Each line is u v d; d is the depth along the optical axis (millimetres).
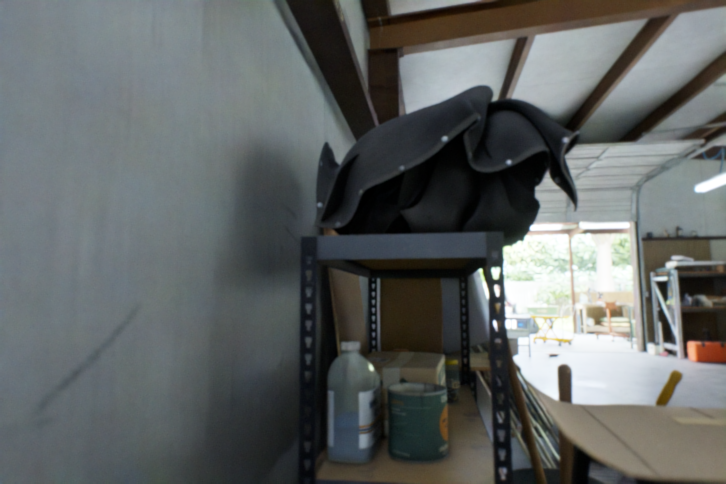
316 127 2366
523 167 1254
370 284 2330
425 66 5499
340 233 1342
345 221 1243
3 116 627
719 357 7815
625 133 8762
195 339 1115
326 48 2213
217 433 1214
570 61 5680
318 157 2384
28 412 657
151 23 974
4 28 632
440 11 4158
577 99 6903
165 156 1011
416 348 2324
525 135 1176
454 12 4191
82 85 773
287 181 1842
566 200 9684
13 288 638
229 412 1285
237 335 1345
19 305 646
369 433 1188
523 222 1154
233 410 1310
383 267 2152
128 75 894
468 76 5839
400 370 1402
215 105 1252
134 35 916
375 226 1215
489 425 3437
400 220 1398
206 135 1197
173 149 1044
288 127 1882
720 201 9607
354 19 3641
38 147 683
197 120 1154
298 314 1950
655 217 9746
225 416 1261
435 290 2345
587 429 830
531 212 1187
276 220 1699
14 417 635
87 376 771
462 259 1705
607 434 819
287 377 1789
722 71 5943
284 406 1749
